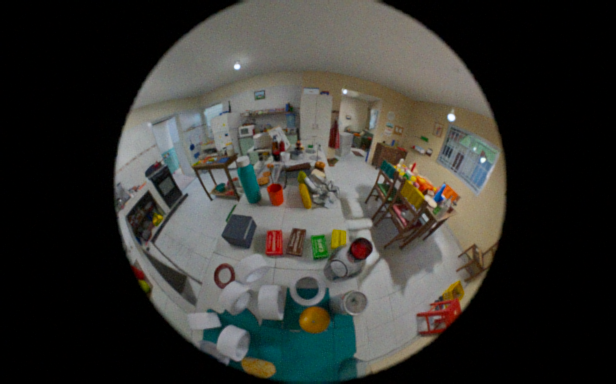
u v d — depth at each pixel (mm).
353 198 1992
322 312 171
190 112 1581
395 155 2673
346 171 2823
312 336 135
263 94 2055
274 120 2519
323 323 140
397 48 401
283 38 585
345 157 3639
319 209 568
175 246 782
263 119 2476
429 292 482
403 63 625
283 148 986
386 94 1946
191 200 1626
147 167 674
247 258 255
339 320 177
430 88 803
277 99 2183
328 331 148
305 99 1929
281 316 163
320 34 529
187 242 930
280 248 365
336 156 3651
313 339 126
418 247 1069
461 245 692
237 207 538
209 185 2101
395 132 2579
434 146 1603
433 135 1563
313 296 249
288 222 495
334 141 2830
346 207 1806
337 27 376
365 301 142
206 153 2680
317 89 1846
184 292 355
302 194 599
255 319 160
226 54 581
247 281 231
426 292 505
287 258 359
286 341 115
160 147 1734
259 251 367
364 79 1793
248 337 95
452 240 922
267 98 2142
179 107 1146
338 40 609
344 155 3767
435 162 1643
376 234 1366
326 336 134
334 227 481
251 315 168
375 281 846
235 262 310
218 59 606
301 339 125
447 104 838
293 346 102
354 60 1052
